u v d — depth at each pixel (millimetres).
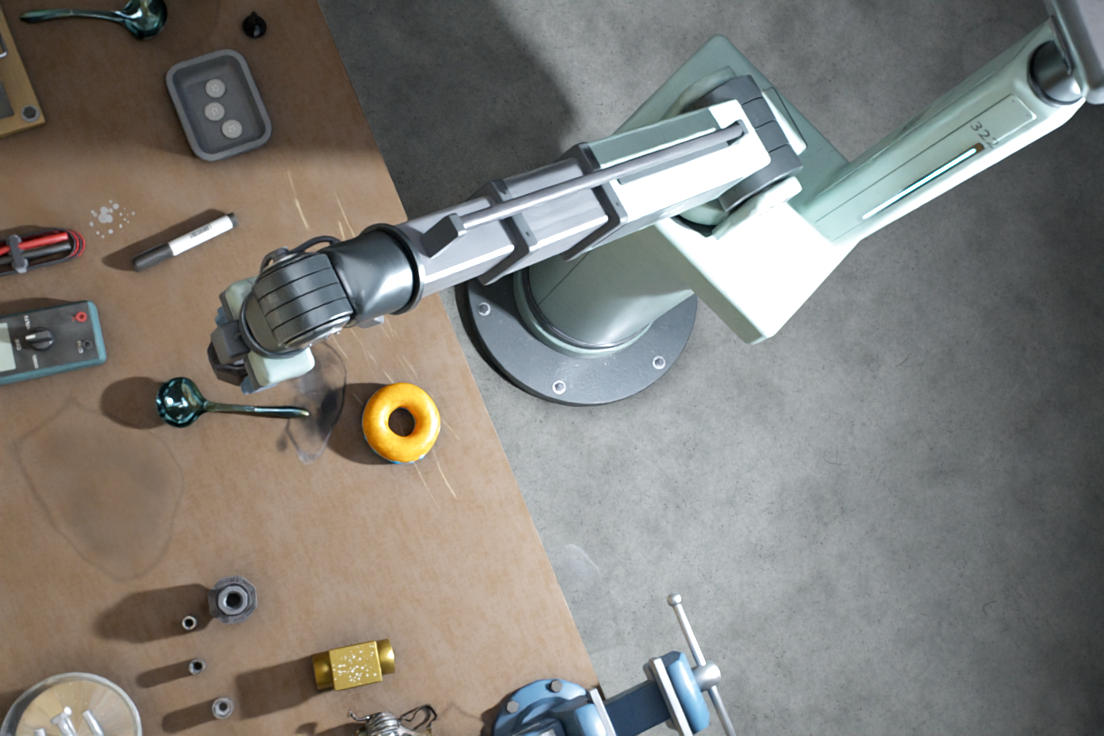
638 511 2495
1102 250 2819
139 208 1515
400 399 1508
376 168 1585
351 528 1507
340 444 1520
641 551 2483
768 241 1693
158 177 1526
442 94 2548
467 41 2578
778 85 2713
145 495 1464
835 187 1614
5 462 1437
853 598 2561
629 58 2649
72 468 1451
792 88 2719
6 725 1358
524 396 2483
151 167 1526
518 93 2583
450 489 1540
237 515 1482
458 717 1498
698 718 1443
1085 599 2671
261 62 1576
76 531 1441
